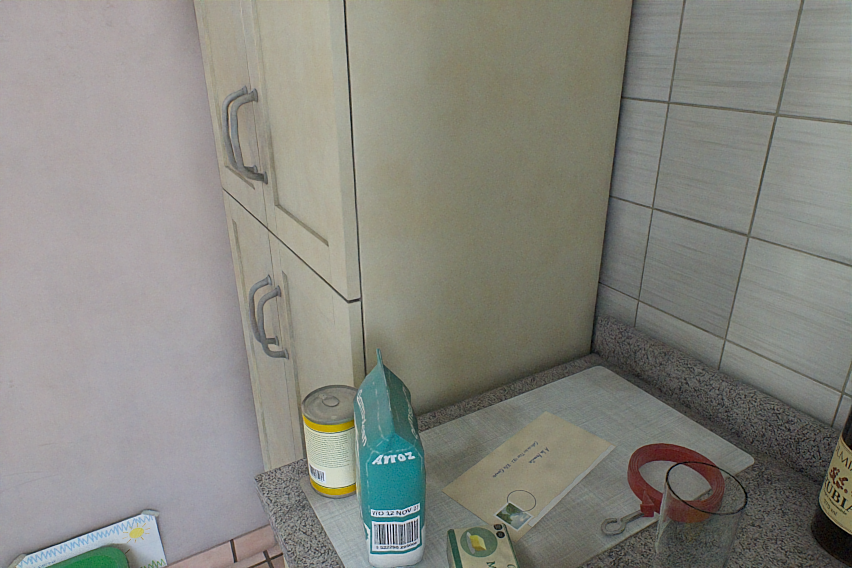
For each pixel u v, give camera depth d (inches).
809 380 27.94
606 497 26.60
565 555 23.68
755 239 28.81
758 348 29.86
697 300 32.40
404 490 21.33
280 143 33.96
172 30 45.24
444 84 27.26
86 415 52.03
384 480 21.05
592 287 37.83
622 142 34.58
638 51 32.31
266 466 61.14
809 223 26.43
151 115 46.51
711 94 29.17
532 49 29.10
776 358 29.14
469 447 29.87
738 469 28.22
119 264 49.11
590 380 35.48
